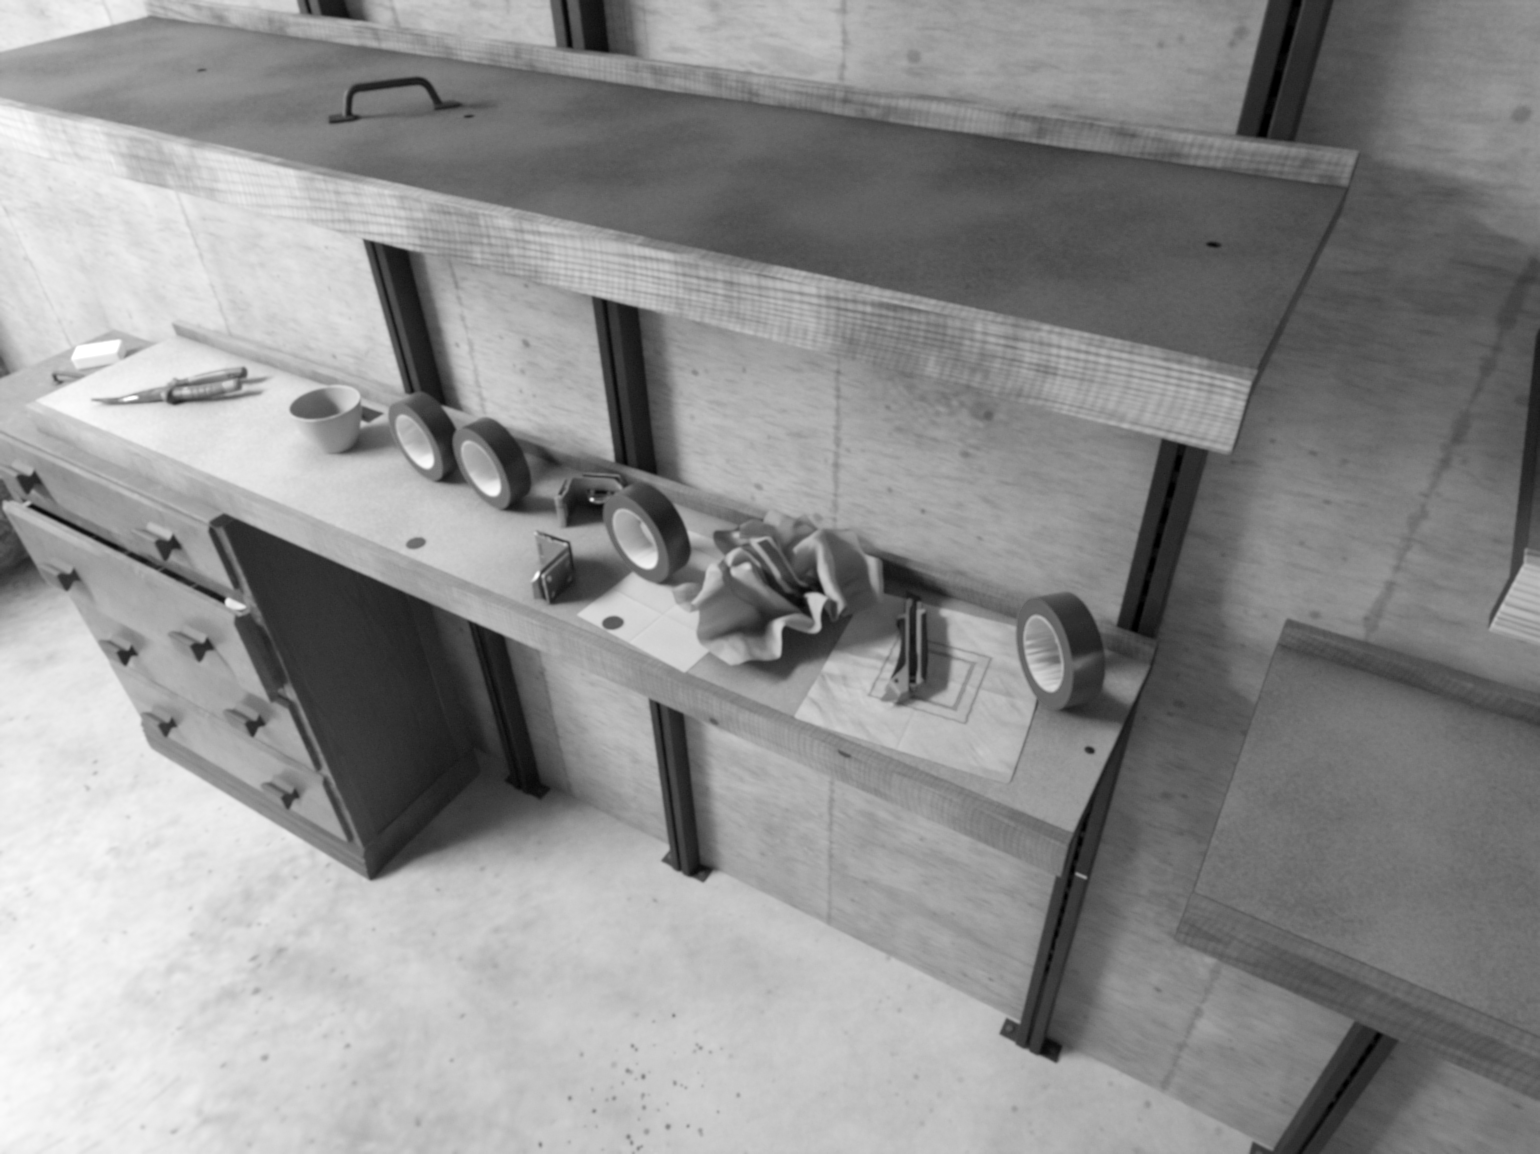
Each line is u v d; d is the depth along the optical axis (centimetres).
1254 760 95.5
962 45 96.2
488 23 122.1
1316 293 92.5
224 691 190.4
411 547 137.1
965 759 107.0
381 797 202.8
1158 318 65.8
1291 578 108.9
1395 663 101.3
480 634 194.3
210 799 224.1
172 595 170.9
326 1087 176.1
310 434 151.0
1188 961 150.3
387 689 195.0
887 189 84.3
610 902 201.9
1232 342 63.1
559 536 138.0
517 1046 180.5
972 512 125.4
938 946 181.5
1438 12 77.5
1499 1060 76.4
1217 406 61.3
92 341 197.3
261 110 106.8
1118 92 91.7
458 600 131.9
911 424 122.9
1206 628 117.6
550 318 144.3
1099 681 105.8
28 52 129.0
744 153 92.1
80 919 202.3
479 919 199.8
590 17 111.3
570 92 108.3
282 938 197.9
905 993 185.9
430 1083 176.1
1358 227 88.0
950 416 119.4
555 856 210.4
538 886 205.1
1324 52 82.5
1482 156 81.0
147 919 201.9
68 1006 188.6
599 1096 173.6
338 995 188.7
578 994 187.6
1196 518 110.7
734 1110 171.3
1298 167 82.2
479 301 149.8
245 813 220.9
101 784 228.1
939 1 95.1
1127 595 115.2
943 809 105.2
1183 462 103.1
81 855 213.9
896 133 95.0
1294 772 94.3
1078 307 67.3
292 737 185.5
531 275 84.5
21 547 289.0
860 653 119.2
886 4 97.7
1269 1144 164.4
